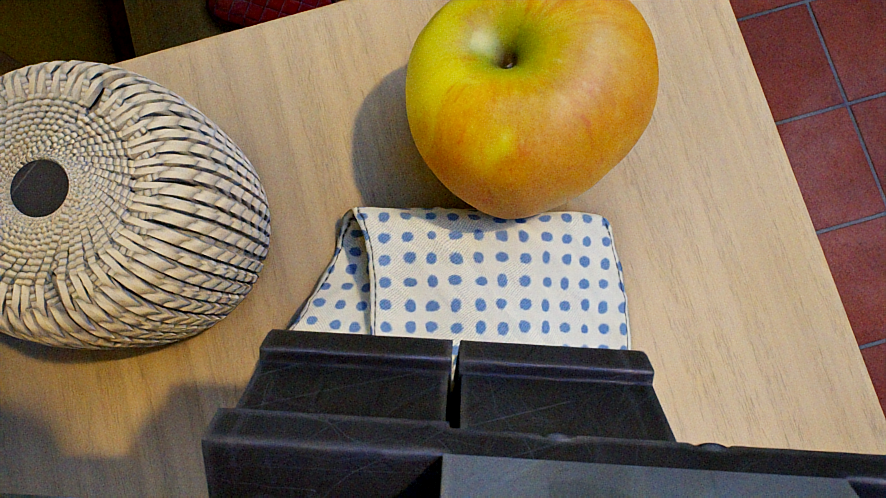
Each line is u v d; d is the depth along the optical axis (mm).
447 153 162
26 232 146
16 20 798
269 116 223
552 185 161
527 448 65
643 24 158
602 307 206
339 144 221
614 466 63
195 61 227
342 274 208
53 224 146
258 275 215
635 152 217
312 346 83
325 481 66
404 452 64
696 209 214
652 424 75
